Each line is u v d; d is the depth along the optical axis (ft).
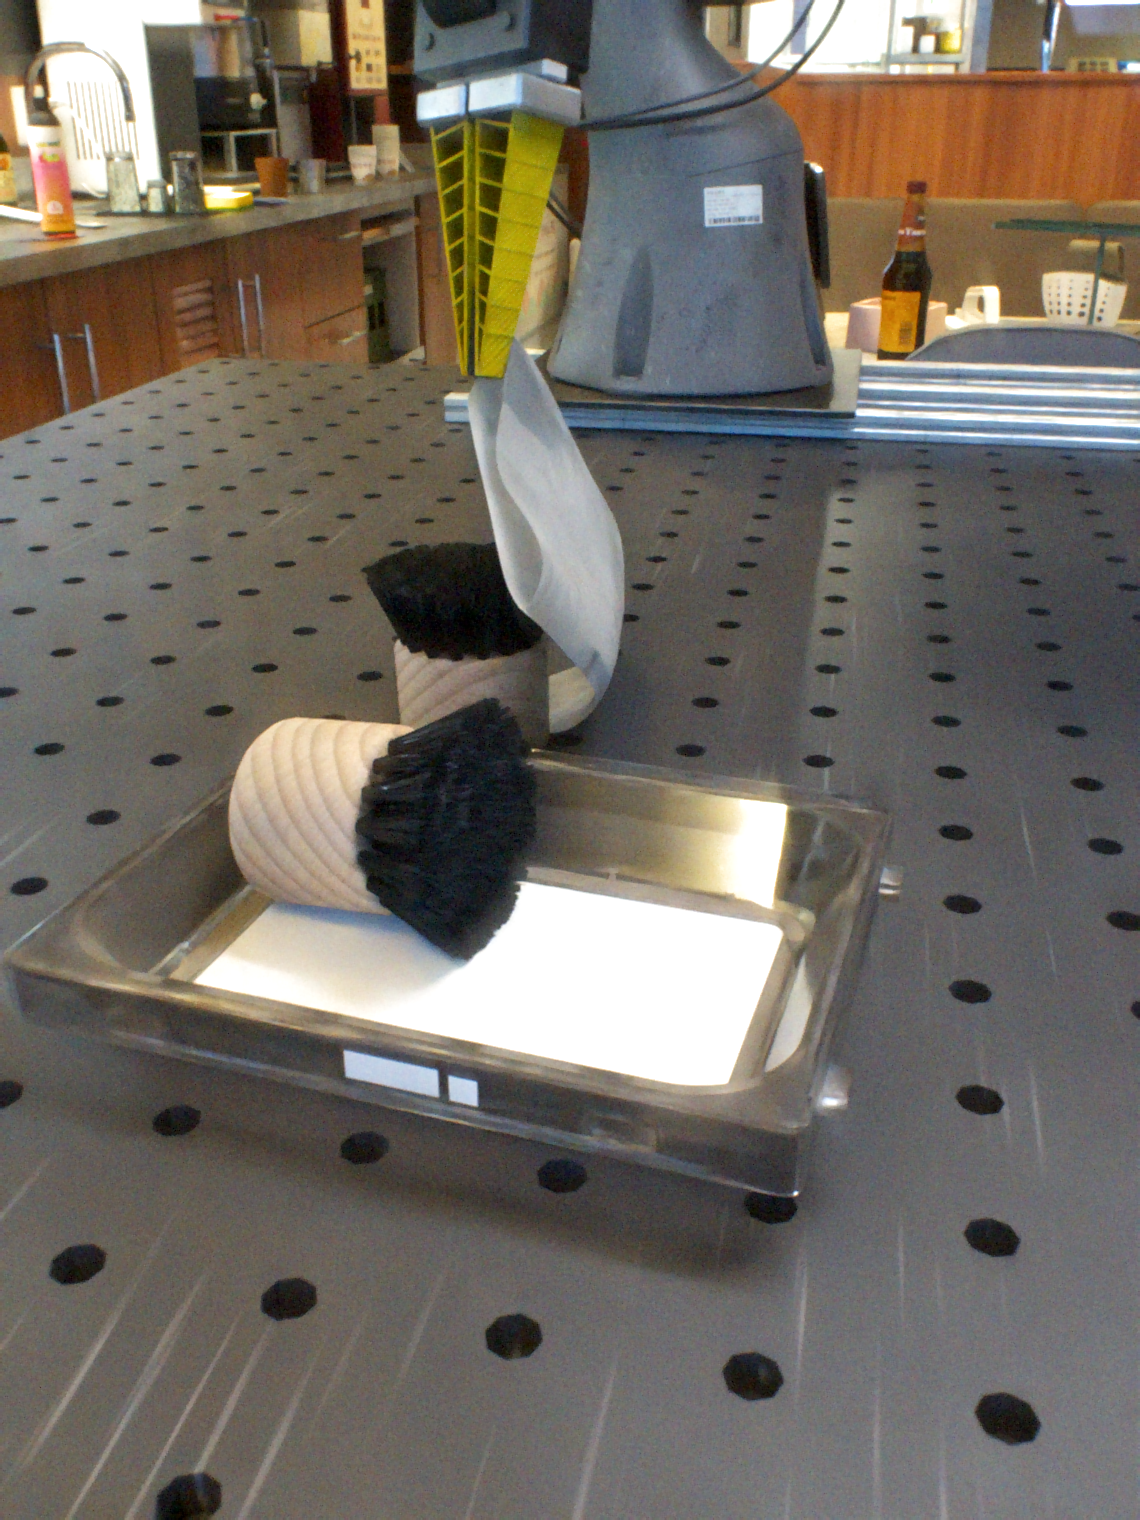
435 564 1.803
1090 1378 0.964
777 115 3.552
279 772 1.406
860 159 10.017
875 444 3.510
